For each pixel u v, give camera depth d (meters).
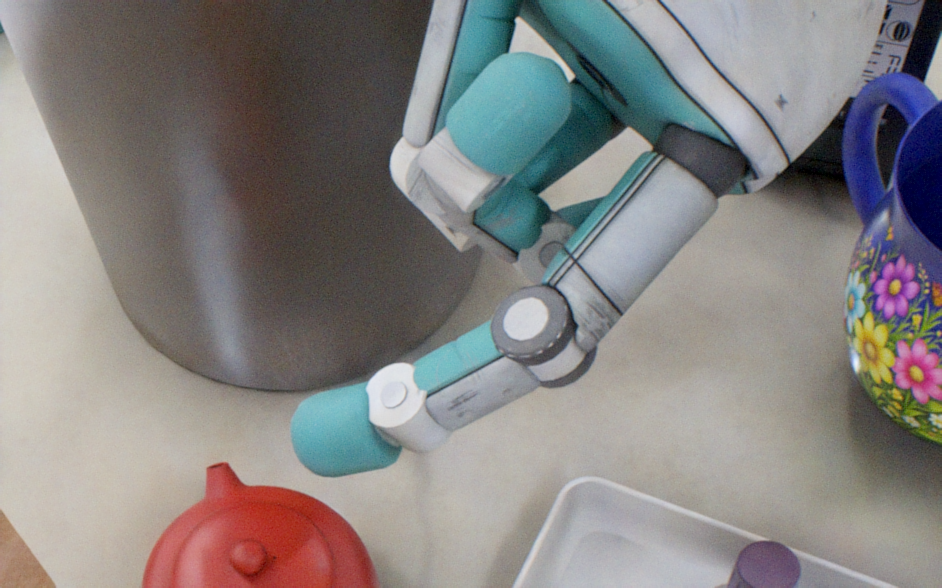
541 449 0.635
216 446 0.669
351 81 0.472
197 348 0.658
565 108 0.335
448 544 0.622
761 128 0.330
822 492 0.599
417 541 0.626
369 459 0.366
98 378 0.701
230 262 0.570
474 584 0.611
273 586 0.561
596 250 0.341
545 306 0.343
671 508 0.587
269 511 0.580
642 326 0.654
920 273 0.526
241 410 0.676
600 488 0.600
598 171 0.699
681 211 0.337
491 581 0.610
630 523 0.603
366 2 0.440
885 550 0.583
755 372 0.632
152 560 0.594
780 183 0.675
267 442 0.665
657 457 0.622
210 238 0.556
